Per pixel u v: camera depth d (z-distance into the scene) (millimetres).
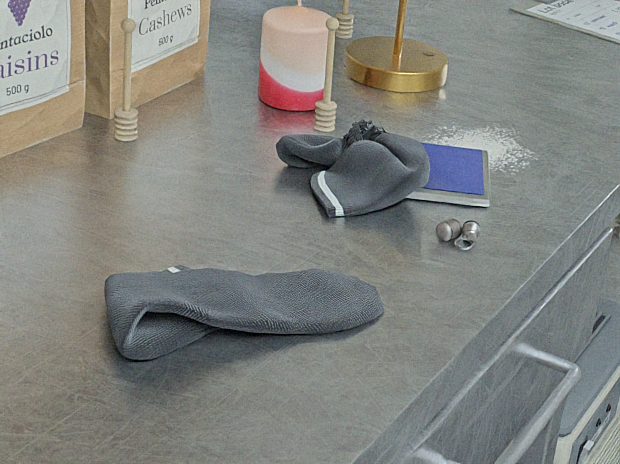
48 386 797
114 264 939
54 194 1021
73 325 861
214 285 897
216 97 1245
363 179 1085
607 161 1241
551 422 1350
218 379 829
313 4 1542
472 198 1104
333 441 788
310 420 804
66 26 1078
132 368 826
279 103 1234
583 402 1561
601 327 1717
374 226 1051
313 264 980
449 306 953
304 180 1109
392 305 943
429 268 1001
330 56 1181
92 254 947
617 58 1524
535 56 1488
